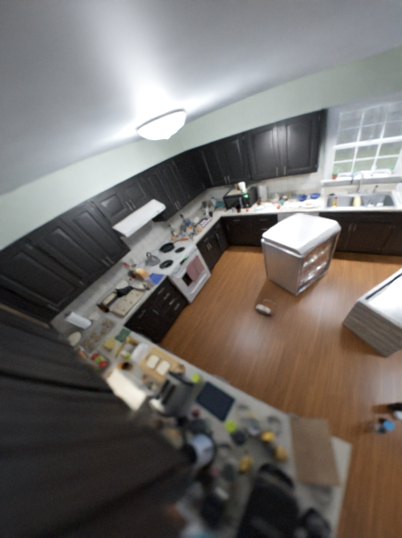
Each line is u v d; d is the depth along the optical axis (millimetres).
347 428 1308
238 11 247
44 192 1291
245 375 1880
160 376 1273
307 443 785
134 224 1948
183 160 2500
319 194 2465
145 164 1976
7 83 210
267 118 1709
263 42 408
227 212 3107
